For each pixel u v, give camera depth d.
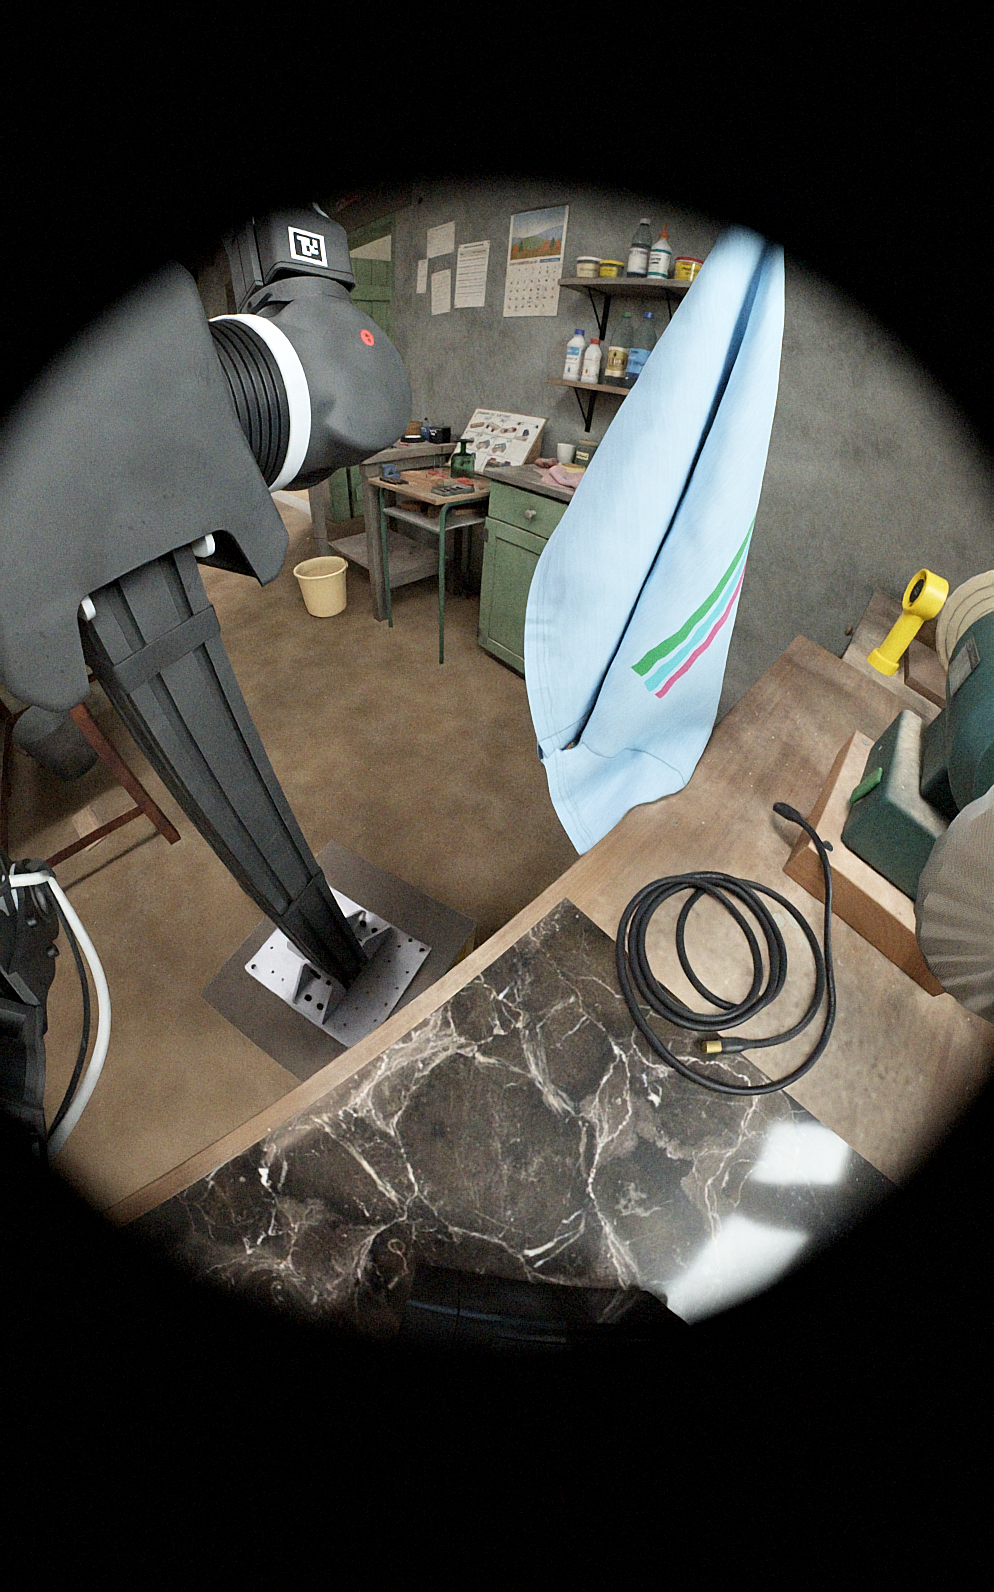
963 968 0.129
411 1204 0.167
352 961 0.584
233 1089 0.823
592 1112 0.205
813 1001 0.244
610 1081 0.217
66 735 1.268
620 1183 0.177
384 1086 0.209
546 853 1.354
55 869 1.128
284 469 0.192
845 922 0.287
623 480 0.217
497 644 1.868
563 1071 0.221
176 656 0.193
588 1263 0.148
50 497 0.096
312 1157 0.178
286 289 0.161
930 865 0.136
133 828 1.279
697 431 0.197
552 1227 0.162
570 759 0.373
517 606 1.670
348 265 0.176
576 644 0.290
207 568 2.704
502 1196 0.173
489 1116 0.202
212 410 0.131
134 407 0.105
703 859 0.326
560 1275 0.144
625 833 0.340
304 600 2.182
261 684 1.827
